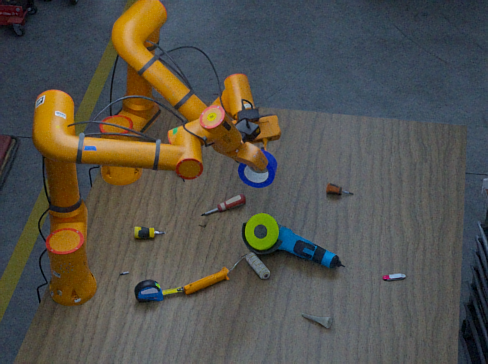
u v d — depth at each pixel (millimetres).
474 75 5786
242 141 3279
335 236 3586
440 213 3660
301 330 3274
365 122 4055
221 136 3166
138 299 3355
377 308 3335
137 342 3253
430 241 3557
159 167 3089
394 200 3715
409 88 5710
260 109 4132
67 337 3275
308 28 6179
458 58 5912
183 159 3068
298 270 3469
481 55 5929
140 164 3075
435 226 3611
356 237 3580
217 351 3219
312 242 3566
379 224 3625
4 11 6138
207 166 3879
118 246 3574
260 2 6408
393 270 3459
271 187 3783
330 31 6149
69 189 3291
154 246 3570
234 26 6213
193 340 3254
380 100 5634
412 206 3690
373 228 3611
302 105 5617
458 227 3605
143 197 3758
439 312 3317
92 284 3394
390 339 3239
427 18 6230
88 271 3374
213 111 3155
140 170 3835
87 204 3737
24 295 4625
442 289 3390
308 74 5830
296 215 3669
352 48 6012
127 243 3584
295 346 3227
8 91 5775
